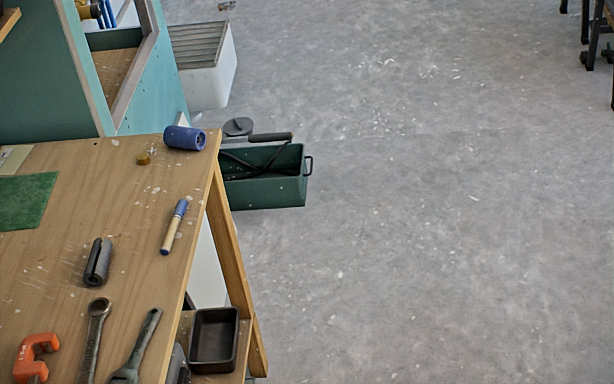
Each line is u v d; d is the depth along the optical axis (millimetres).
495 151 2817
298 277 2448
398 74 3317
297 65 3486
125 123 1902
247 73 3488
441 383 2065
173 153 1648
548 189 2618
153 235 1447
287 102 3255
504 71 3231
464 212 2583
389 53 3466
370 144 2949
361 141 2972
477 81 3197
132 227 1473
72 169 1651
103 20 2547
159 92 2194
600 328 2133
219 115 3245
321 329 2268
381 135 2985
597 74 3127
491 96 3098
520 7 3655
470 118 2998
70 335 1273
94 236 1466
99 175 1620
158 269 1372
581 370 2033
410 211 2623
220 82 2670
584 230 2442
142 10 2219
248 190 2679
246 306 1979
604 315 2166
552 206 2549
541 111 2975
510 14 3612
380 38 3584
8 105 1729
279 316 2329
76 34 1634
